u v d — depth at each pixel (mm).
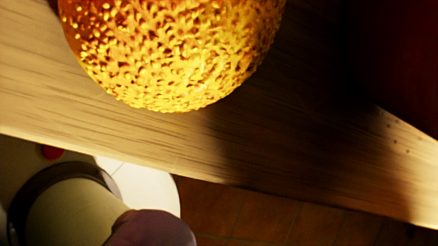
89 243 675
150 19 147
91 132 181
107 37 149
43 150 801
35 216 778
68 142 178
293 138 234
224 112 210
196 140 206
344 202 264
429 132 216
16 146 785
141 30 148
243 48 164
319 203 255
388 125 267
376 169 272
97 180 852
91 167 855
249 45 165
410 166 288
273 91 221
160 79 157
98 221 707
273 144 228
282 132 229
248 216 1447
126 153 191
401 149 280
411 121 223
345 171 258
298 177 241
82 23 149
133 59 152
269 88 220
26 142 792
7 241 810
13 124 166
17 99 164
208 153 211
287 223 1537
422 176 298
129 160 193
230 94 210
